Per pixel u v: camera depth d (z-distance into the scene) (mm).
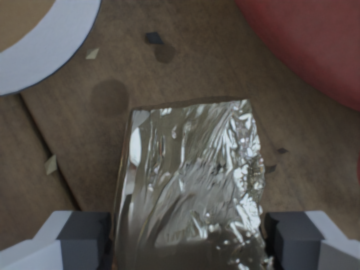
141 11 106
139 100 106
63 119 106
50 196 106
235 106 71
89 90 106
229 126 71
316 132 105
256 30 97
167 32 105
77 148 106
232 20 105
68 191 110
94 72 106
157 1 106
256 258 73
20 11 65
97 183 106
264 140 105
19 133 106
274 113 105
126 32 106
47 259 76
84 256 80
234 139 71
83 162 106
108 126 106
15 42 71
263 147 105
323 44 84
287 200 105
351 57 83
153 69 105
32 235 106
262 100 105
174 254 71
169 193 71
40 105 106
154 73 105
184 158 70
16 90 92
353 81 85
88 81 106
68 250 79
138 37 106
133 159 69
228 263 72
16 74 84
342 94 90
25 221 106
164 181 70
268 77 105
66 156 106
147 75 106
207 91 105
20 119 107
